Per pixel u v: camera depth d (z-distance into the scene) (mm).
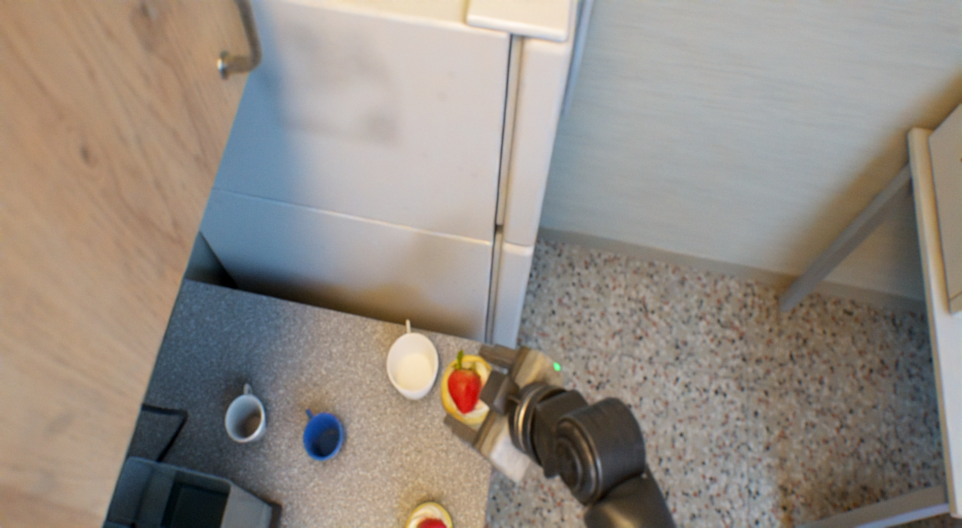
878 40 1288
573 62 1347
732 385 1981
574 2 642
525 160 773
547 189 1941
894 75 1348
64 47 365
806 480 1878
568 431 559
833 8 1252
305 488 1012
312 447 998
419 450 1030
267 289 1293
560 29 606
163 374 1082
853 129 1493
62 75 366
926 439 1914
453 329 1259
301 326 1108
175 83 483
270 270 1210
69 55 370
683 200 1845
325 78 727
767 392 1972
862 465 1891
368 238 1022
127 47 421
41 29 346
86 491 440
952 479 1160
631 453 551
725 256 2034
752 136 1580
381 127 780
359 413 1053
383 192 900
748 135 1580
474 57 652
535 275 2122
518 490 1882
